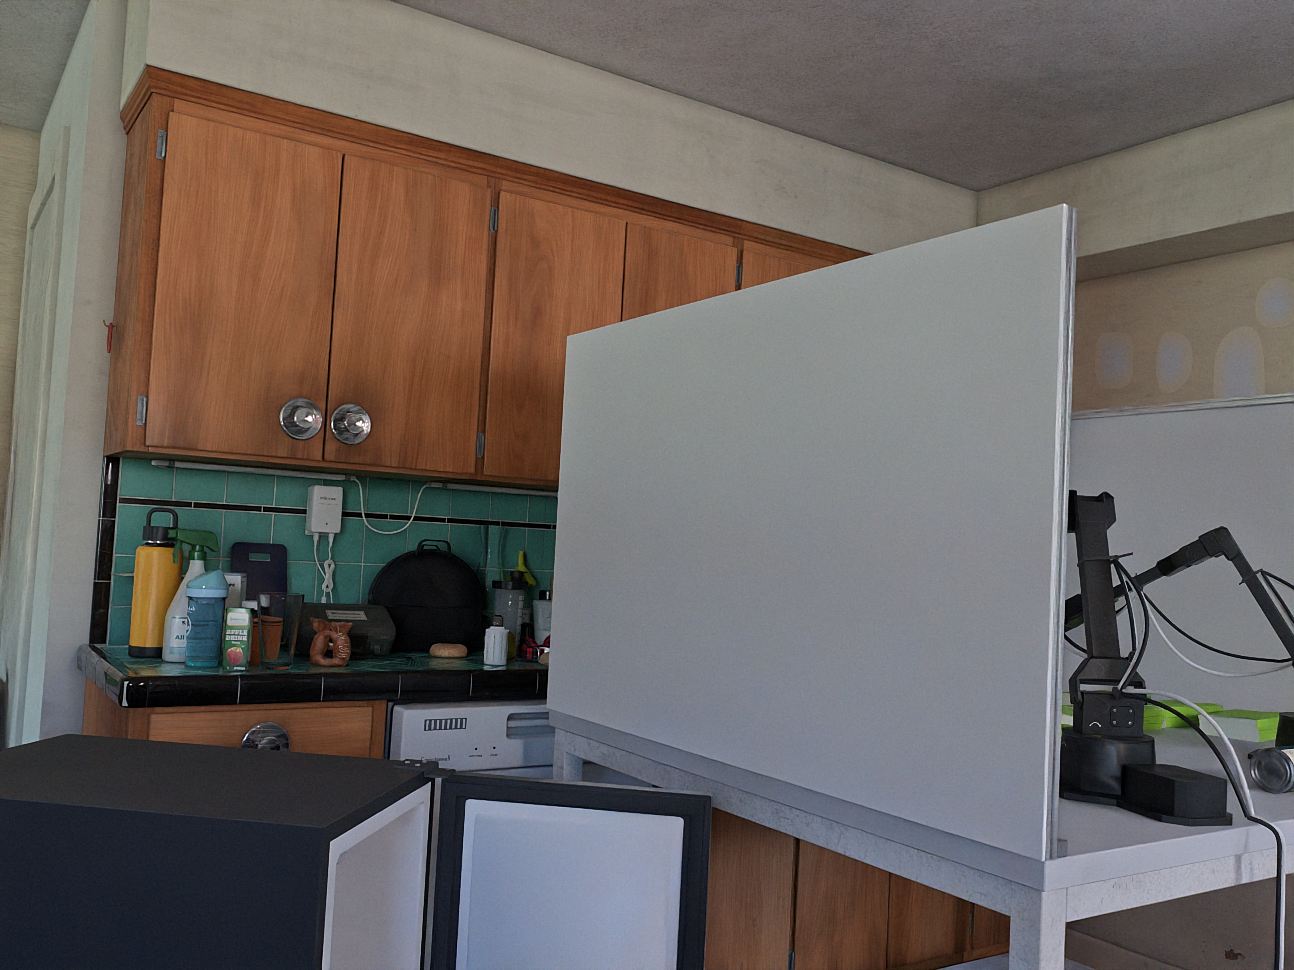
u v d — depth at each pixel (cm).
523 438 264.5
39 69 294.9
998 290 130.8
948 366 136.4
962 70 267.2
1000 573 127.7
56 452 246.2
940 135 308.4
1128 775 150.8
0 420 336.6
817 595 153.1
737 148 300.1
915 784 136.1
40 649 244.9
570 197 273.7
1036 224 127.0
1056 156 319.6
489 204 260.4
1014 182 341.3
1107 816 144.5
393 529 277.9
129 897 124.2
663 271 287.4
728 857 264.9
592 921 152.9
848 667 147.1
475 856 155.7
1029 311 126.9
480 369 258.6
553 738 232.9
